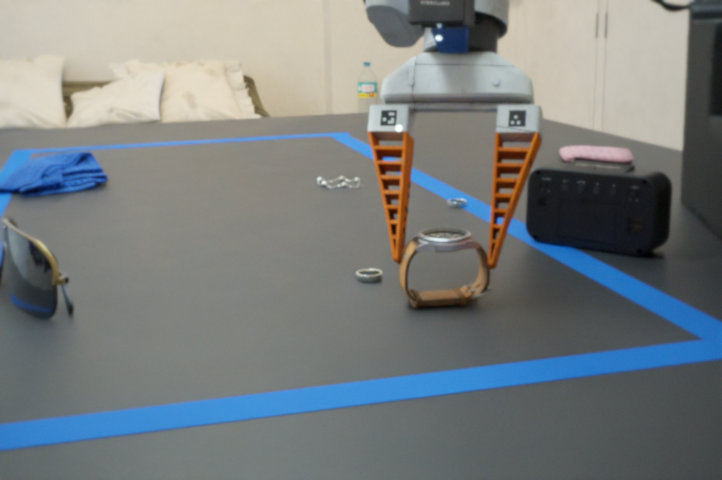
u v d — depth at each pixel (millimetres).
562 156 1361
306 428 506
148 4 3924
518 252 861
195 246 912
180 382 573
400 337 644
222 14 4004
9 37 3828
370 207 1075
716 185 902
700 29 958
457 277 785
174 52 3996
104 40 3918
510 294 735
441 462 464
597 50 2820
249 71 4090
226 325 677
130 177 1315
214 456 476
